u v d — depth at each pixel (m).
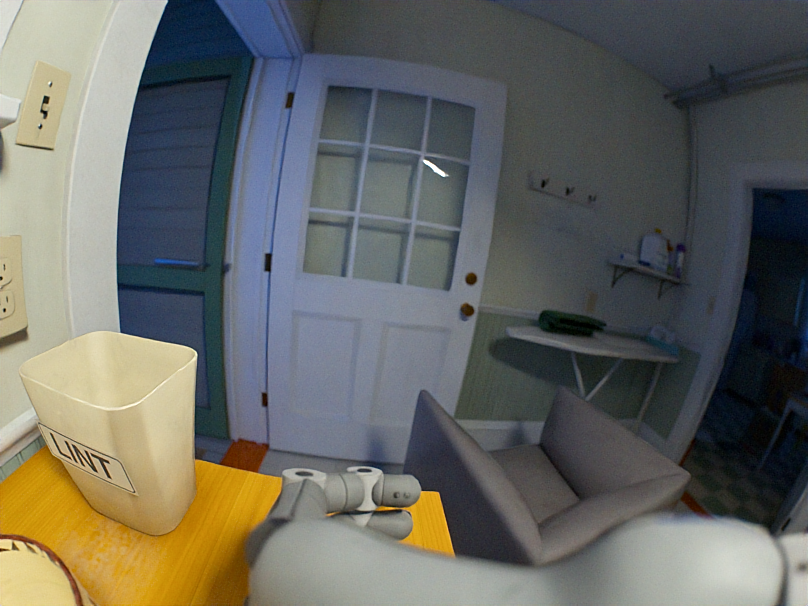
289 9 0.790
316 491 0.143
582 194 1.421
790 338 2.098
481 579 0.056
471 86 1.172
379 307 1.419
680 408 1.456
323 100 1.180
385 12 1.160
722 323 1.196
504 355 1.646
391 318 1.434
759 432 1.644
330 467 1.554
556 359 1.669
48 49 0.145
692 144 1.281
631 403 1.798
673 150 1.354
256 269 1.389
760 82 0.538
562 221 1.476
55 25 0.132
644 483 0.590
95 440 0.161
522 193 1.436
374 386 1.515
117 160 0.355
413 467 0.991
